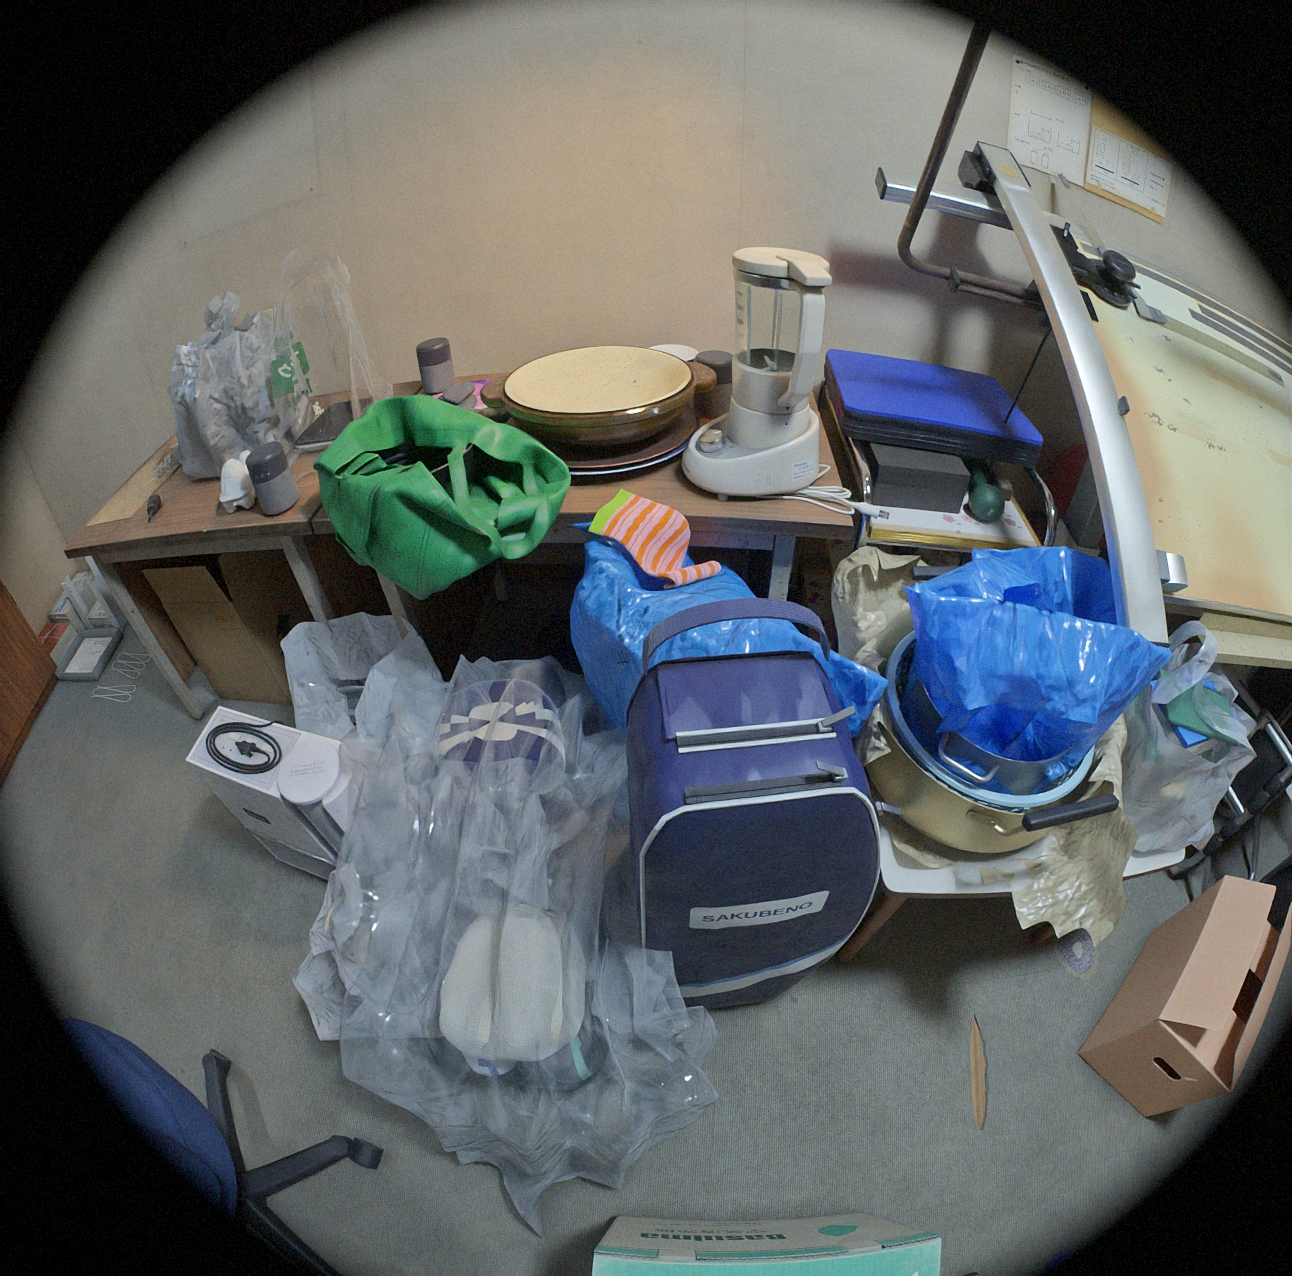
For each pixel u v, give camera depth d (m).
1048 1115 0.877
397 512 0.832
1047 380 1.331
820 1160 0.884
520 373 1.061
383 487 0.813
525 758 1.048
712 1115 0.960
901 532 1.029
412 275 1.236
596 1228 0.790
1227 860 1.221
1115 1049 0.856
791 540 1.015
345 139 0.927
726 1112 0.964
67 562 1.856
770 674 0.670
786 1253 0.519
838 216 1.111
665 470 1.047
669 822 0.574
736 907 0.702
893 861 0.822
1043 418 1.416
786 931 0.777
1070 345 0.712
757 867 0.643
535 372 1.087
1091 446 0.699
